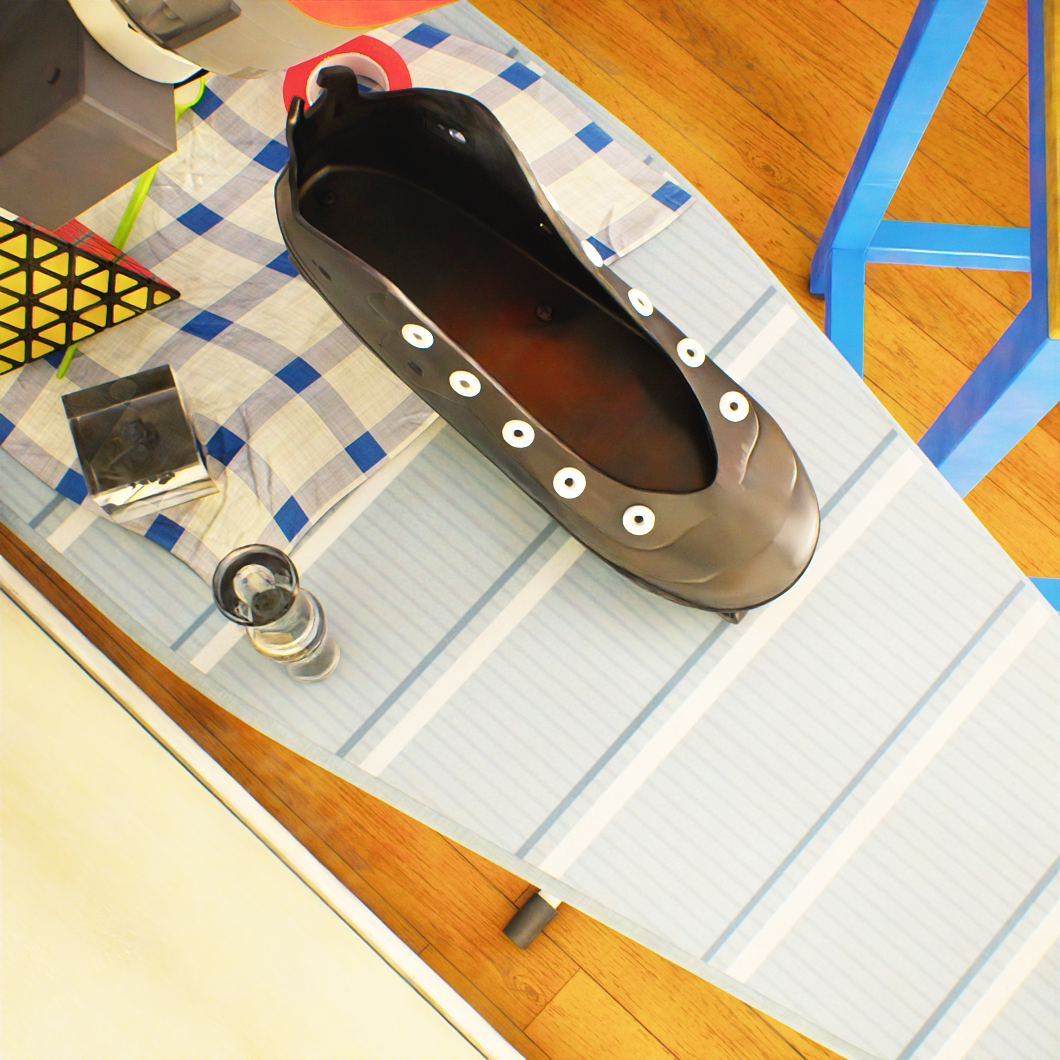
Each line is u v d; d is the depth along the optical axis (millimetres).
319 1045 770
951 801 725
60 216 579
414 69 815
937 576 751
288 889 1300
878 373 1713
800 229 1754
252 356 775
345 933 1373
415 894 1572
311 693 735
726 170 1772
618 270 789
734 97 1794
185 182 798
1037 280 882
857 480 762
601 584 749
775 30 1816
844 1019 700
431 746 729
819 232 1754
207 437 765
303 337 778
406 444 764
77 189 567
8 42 561
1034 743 731
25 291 732
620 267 789
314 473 760
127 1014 520
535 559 752
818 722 733
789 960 707
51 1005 458
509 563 751
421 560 751
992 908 713
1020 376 905
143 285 752
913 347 1720
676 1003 1548
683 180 803
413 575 749
